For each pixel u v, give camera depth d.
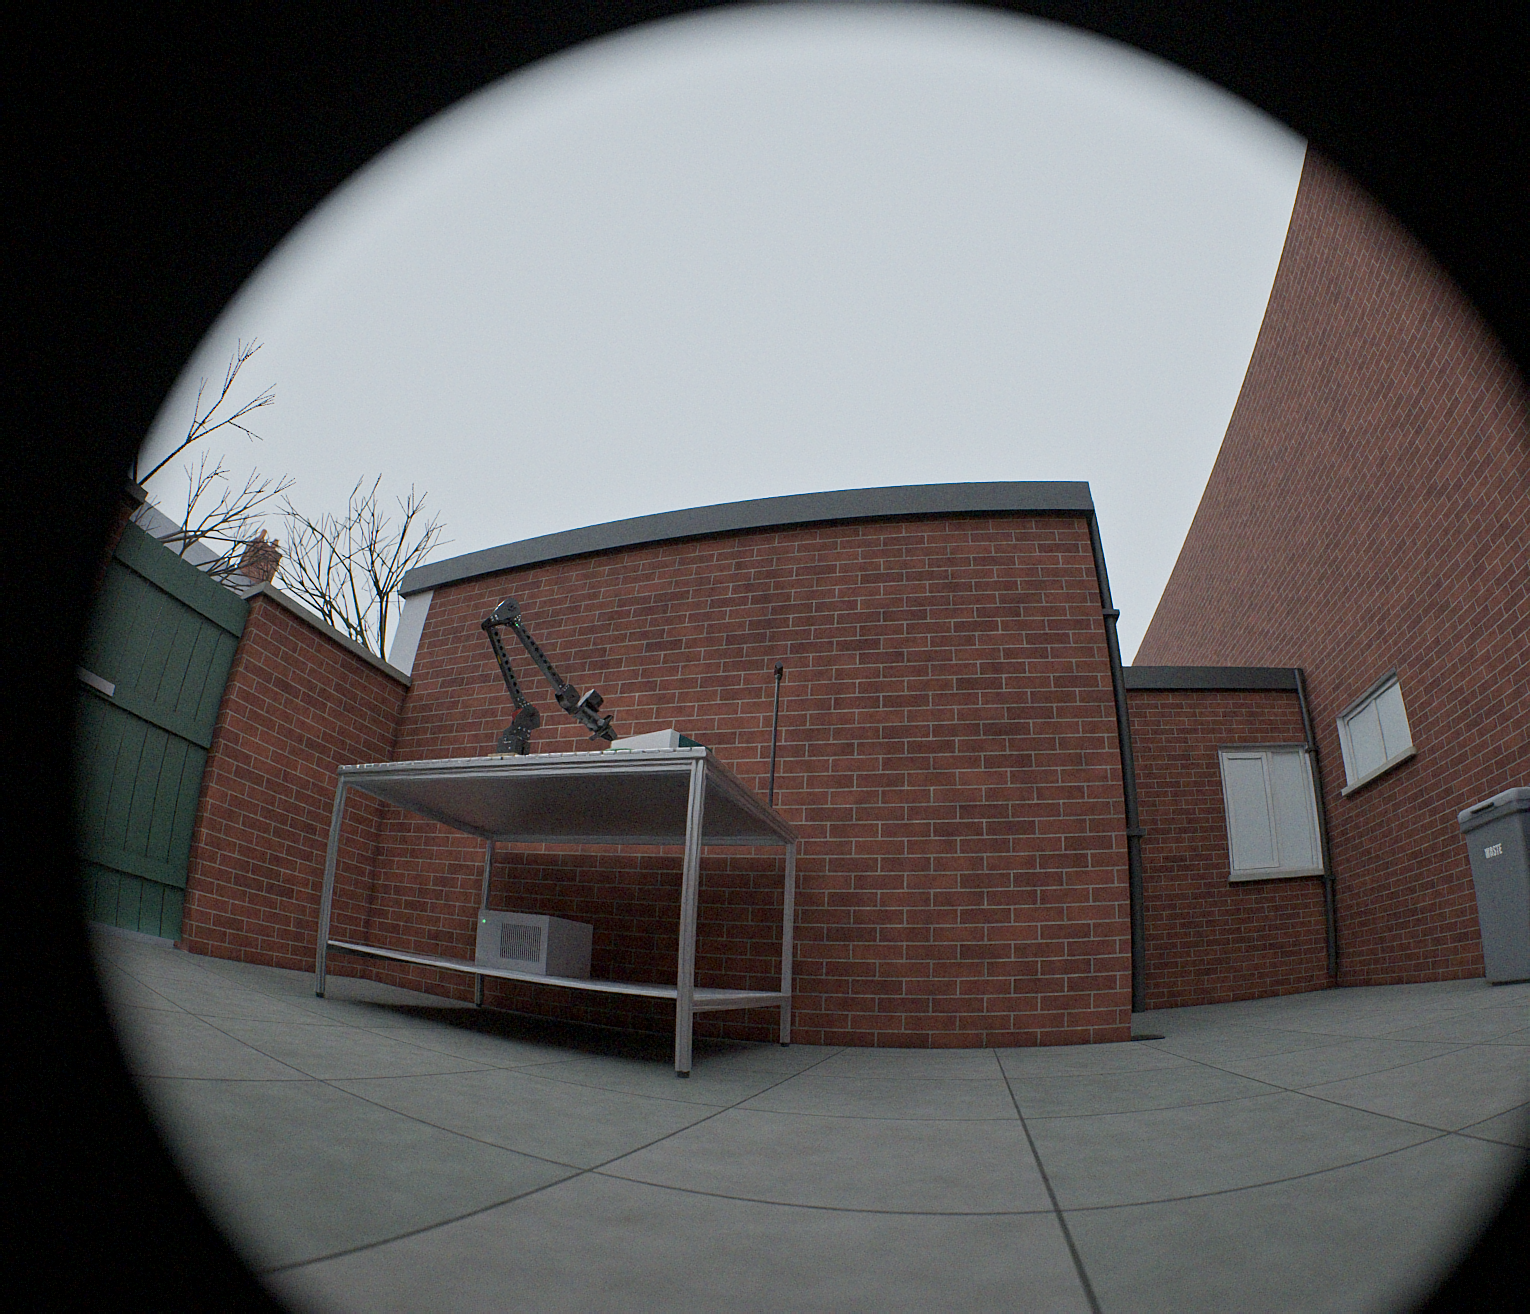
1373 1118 0.776
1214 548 7.042
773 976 2.909
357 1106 0.789
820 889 2.989
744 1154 0.957
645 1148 0.929
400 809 3.505
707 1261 0.527
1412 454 2.953
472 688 3.646
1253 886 4.803
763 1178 0.833
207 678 2.250
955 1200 0.745
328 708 3.075
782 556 3.524
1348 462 3.794
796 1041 2.811
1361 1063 1.247
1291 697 5.167
